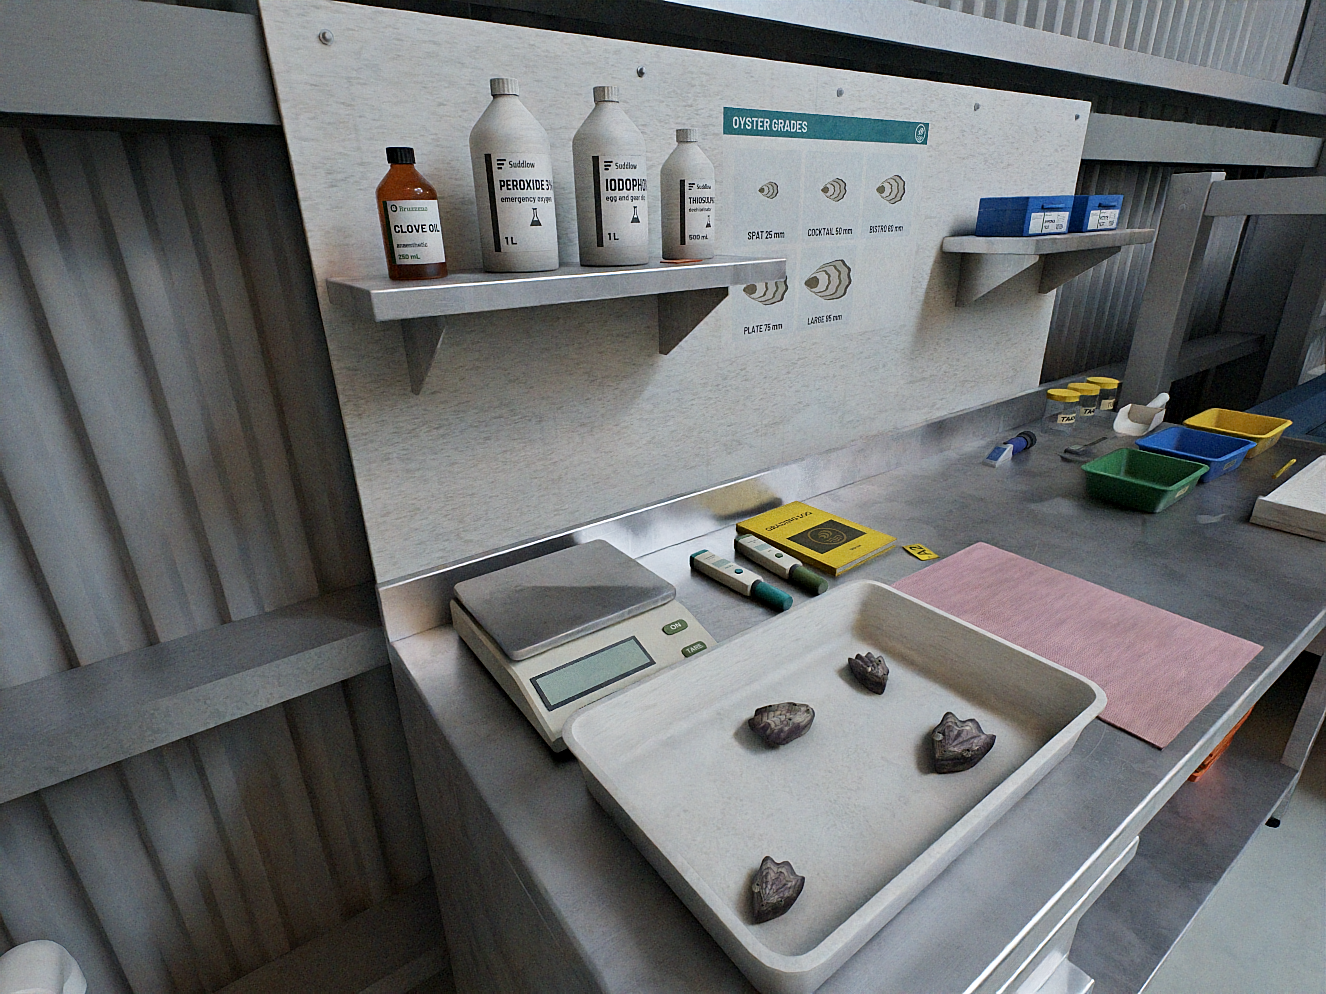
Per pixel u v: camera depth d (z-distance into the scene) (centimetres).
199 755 105.0
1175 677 78.4
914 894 53.3
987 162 148.3
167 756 104.5
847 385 143.0
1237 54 238.4
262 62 73.4
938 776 65.5
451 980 137.8
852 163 125.5
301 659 94.5
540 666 74.8
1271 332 293.6
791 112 114.2
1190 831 145.2
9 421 81.3
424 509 97.2
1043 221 140.1
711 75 103.6
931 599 95.0
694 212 94.2
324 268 81.3
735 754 68.7
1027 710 72.5
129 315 86.6
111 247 83.3
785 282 124.4
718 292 97.6
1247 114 254.0
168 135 83.4
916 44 127.8
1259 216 288.1
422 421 93.4
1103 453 149.4
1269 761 162.8
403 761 126.0
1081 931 125.8
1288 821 168.8
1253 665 80.7
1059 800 63.1
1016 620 89.7
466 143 86.4
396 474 93.4
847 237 130.3
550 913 55.2
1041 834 59.8
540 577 88.4
